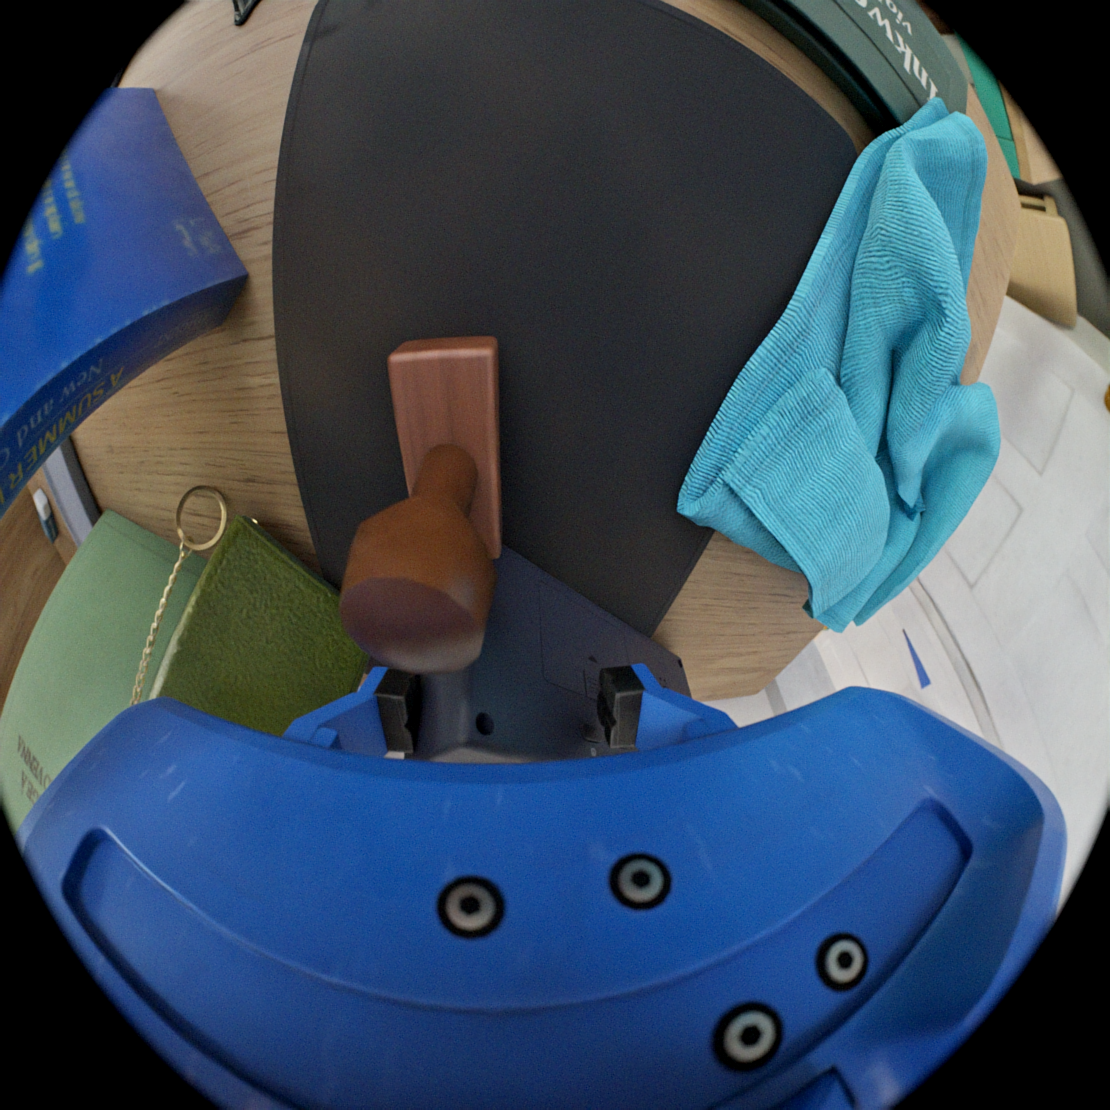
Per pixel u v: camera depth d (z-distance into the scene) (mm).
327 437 92
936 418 67
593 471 110
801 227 59
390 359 66
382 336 77
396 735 81
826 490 91
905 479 85
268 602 100
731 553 145
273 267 56
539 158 54
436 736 78
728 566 151
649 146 51
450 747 71
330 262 61
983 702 361
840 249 58
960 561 513
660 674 155
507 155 52
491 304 76
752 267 70
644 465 110
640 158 53
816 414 81
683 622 176
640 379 92
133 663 66
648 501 119
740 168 52
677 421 100
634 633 158
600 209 62
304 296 65
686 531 130
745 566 152
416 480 75
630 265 72
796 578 164
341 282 65
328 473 100
